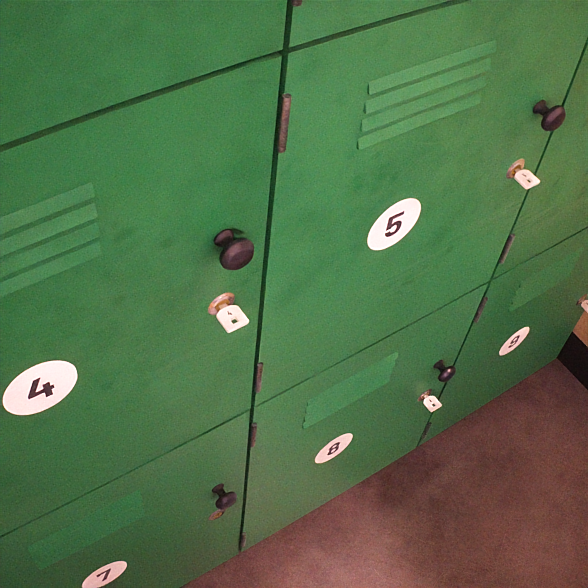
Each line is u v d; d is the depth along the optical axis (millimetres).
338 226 838
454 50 734
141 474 981
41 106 513
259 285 830
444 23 697
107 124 559
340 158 754
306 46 622
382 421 1370
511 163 967
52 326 681
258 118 648
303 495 1412
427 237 975
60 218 596
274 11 573
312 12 596
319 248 847
